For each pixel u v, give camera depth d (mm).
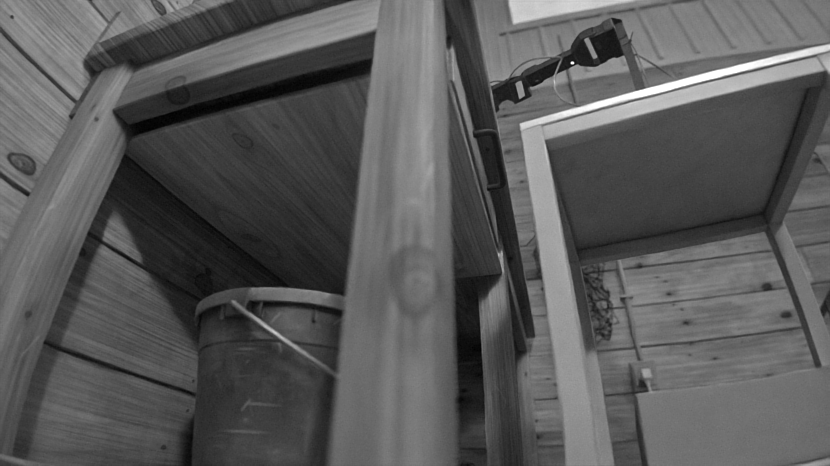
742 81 568
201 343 605
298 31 584
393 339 297
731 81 575
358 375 291
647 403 495
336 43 546
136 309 743
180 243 871
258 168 732
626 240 981
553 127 667
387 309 310
